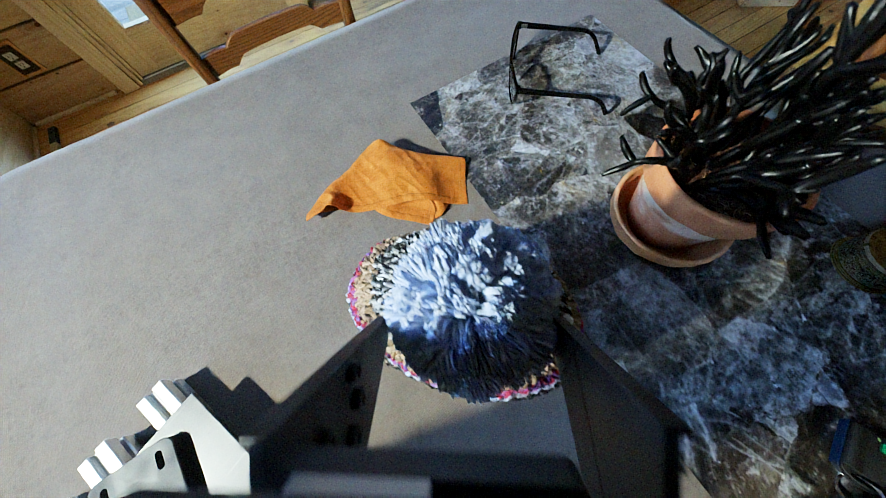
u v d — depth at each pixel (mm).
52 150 1473
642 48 509
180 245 414
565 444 309
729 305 350
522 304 109
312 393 68
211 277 395
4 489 316
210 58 780
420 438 317
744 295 353
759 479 290
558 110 468
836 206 388
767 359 327
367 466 53
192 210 434
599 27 532
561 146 443
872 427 301
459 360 103
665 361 332
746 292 354
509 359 110
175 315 378
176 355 360
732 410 312
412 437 318
